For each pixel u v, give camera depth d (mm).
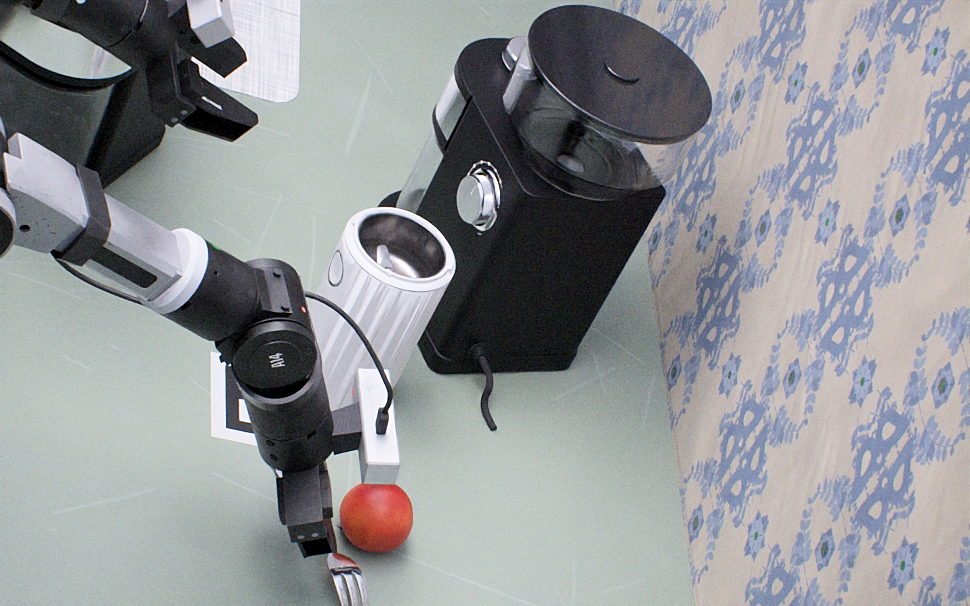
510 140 1992
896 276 1795
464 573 1924
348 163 2236
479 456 2025
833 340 1871
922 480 1679
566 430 2088
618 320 2221
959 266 1705
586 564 1982
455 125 2038
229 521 1870
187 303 1621
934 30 1836
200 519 1860
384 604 1869
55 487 1828
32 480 1824
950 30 1810
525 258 2005
